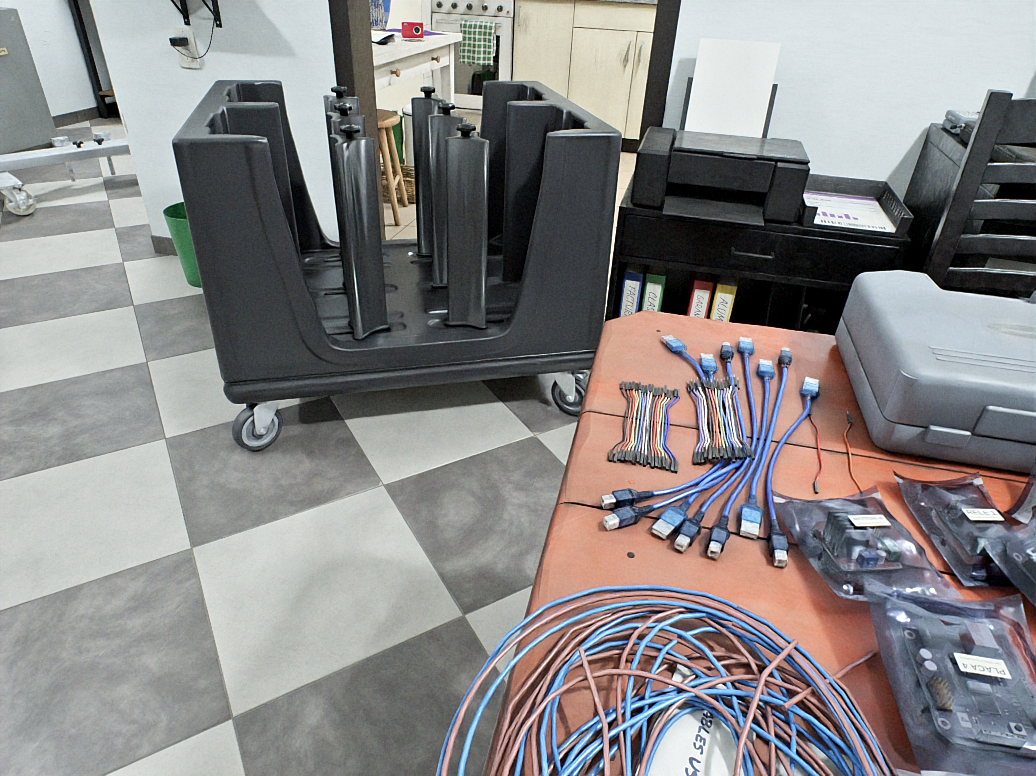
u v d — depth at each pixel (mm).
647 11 3983
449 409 1892
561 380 1835
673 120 1992
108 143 3399
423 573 1391
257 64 2228
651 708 356
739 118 1842
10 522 1466
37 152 3210
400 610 1311
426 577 1382
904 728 369
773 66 1786
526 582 1381
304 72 2201
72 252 2720
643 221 1775
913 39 1743
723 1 1805
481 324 1711
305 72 2200
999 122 1192
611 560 464
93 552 1404
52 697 1134
